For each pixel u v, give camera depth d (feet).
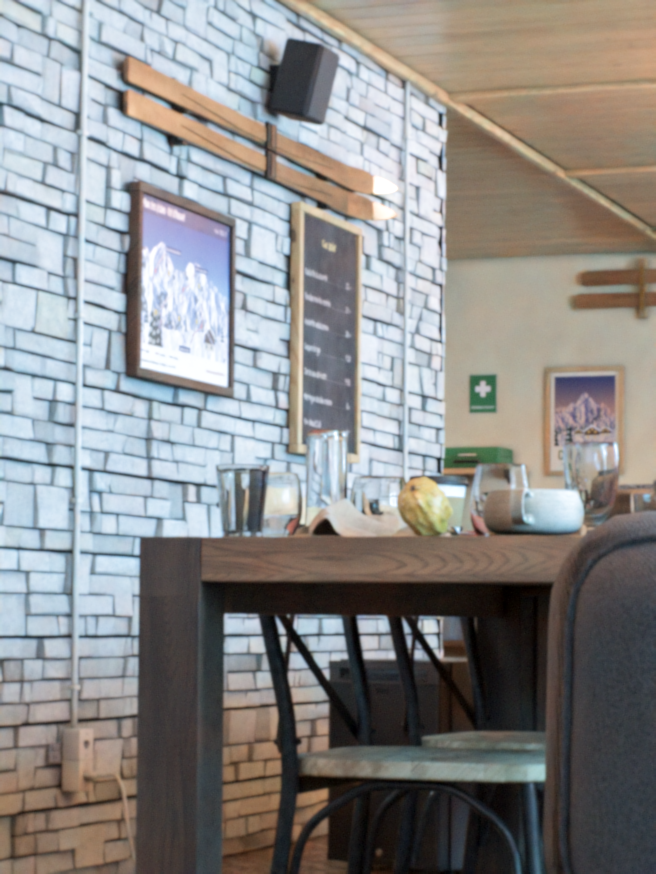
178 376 21.682
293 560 10.467
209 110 22.412
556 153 32.753
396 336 27.575
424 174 28.596
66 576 19.893
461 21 25.564
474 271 42.396
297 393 24.420
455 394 42.367
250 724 23.521
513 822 15.152
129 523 21.002
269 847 23.859
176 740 10.595
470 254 41.938
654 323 41.221
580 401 41.566
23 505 19.180
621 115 30.224
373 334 27.027
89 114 20.349
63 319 19.870
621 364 41.373
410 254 28.201
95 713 20.273
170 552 10.664
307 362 24.750
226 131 23.113
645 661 5.909
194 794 10.548
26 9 19.406
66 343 19.963
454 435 42.324
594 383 41.501
